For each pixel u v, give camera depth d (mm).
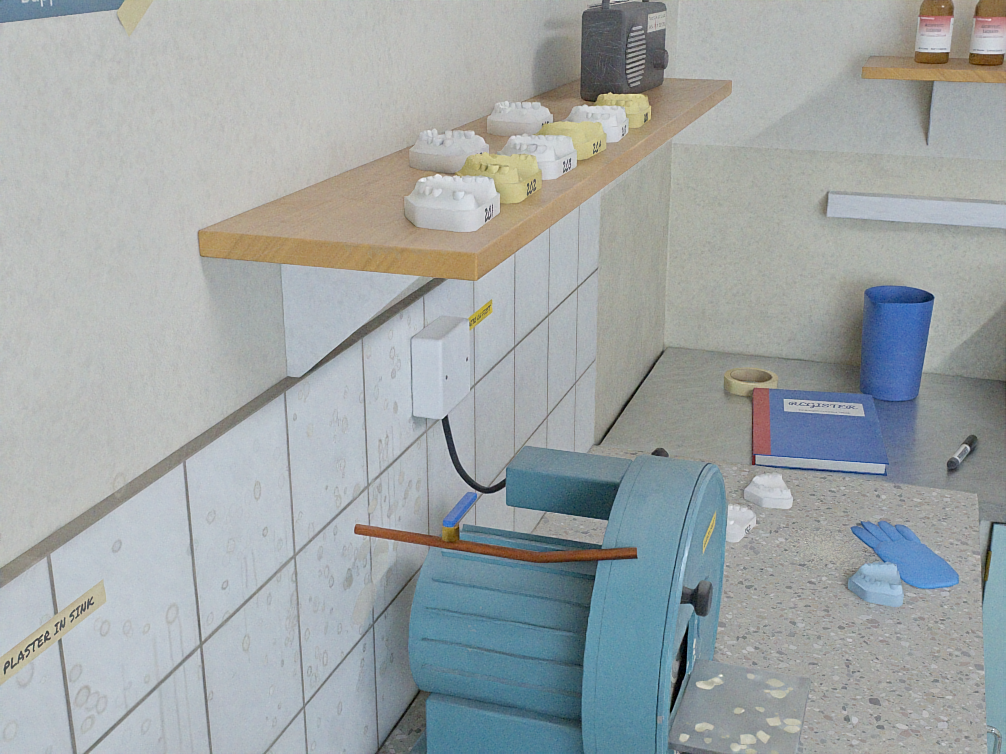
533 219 952
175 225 878
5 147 709
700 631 1198
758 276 2550
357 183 1068
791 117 2430
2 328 723
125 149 814
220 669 976
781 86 2418
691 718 1118
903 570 1666
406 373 1274
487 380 1523
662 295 2597
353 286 1012
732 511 1805
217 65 907
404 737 1334
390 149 1213
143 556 858
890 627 1544
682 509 1090
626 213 2202
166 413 893
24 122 721
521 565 1187
